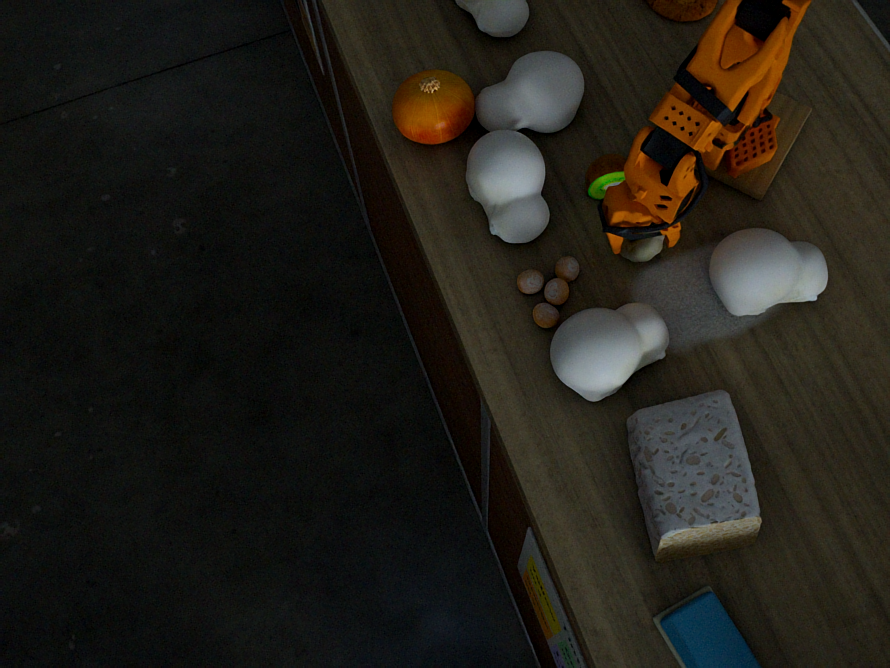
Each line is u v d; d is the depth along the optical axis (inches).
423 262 40.78
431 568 65.63
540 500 32.12
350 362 72.39
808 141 37.84
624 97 39.06
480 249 36.28
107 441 70.41
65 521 67.91
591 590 30.79
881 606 30.14
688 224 36.41
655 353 32.84
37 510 68.32
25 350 73.85
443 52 40.41
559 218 36.73
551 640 43.27
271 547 66.64
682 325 34.64
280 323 74.00
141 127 82.57
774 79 30.41
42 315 75.10
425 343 57.38
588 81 39.47
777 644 29.80
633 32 40.51
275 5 87.95
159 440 70.30
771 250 32.43
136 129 82.50
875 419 32.83
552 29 40.73
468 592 64.84
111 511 68.12
